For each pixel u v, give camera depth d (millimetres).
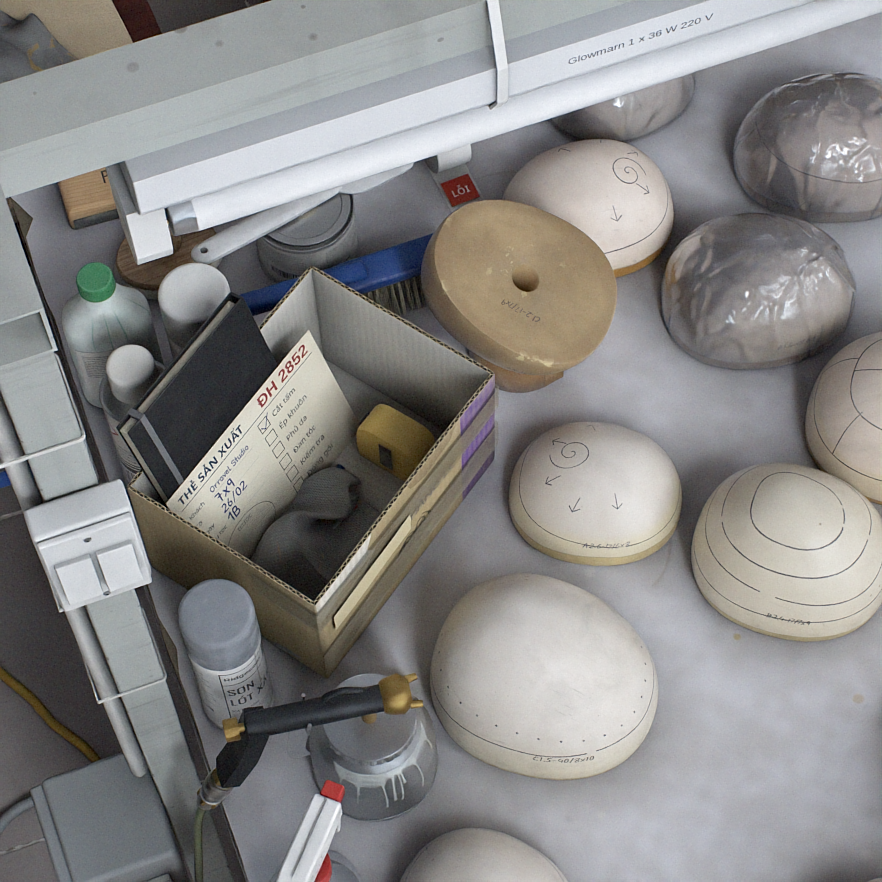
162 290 2074
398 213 2342
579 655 1976
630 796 2064
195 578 2114
